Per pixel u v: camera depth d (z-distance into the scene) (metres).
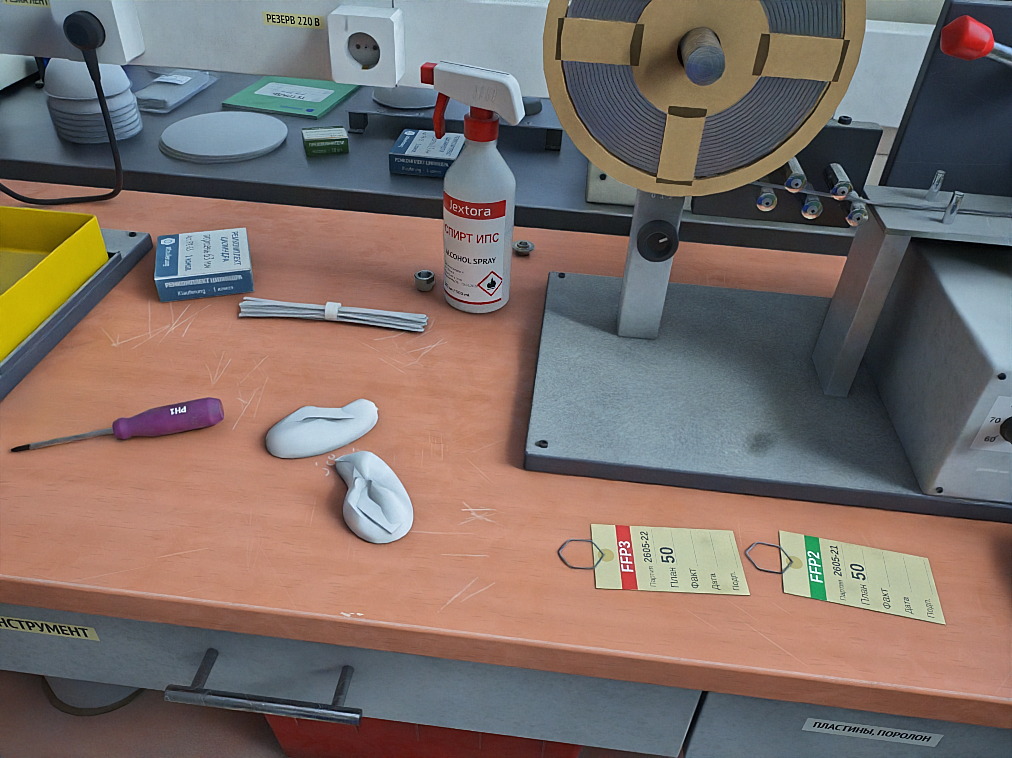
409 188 1.065
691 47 0.511
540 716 0.625
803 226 1.028
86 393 0.694
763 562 0.578
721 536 0.595
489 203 0.746
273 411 0.686
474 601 0.539
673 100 0.567
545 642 0.516
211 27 0.889
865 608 0.548
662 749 0.636
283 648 0.606
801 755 0.618
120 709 1.021
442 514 0.600
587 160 1.172
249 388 0.710
